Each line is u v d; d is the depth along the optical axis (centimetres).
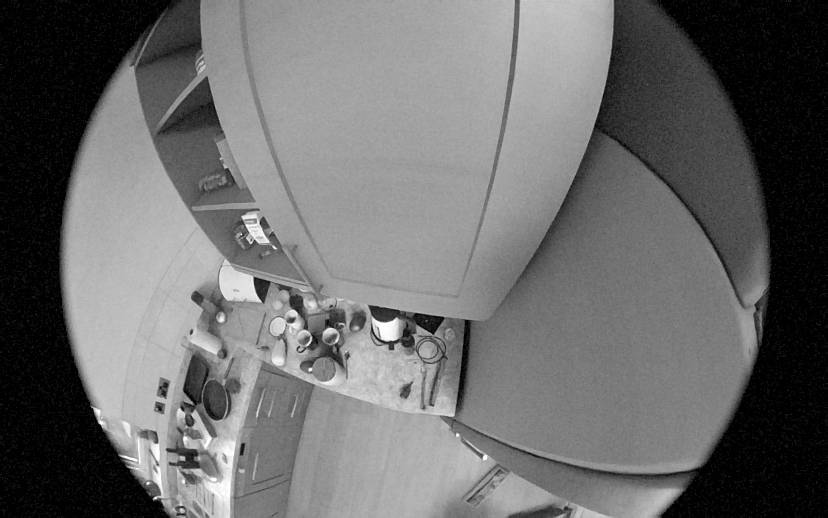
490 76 13.0
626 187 13.4
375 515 71.9
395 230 31.6
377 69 13.9
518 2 5.6
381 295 48.6
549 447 16.2
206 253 87.9
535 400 25.4
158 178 41.6
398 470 104.7
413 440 122.8
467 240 30.5
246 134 19.2
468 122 17.3
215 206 37.9
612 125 14.4
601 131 16.9
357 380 79.8
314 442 114.7
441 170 22.4
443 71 13.5
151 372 32.7
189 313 73.2
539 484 12.8
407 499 85.5
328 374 70.3
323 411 134.7
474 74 13.2
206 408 52.1
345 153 22.2
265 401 82.1
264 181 26.1
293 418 106.3
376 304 58.0
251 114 16.8
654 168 9.5
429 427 130.0
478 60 11.9
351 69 13.9
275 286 110.4
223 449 41.6
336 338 91.6
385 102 16.8
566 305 24.8
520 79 11.9
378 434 125.6
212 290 94.2
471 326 94.8
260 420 73.5
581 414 14.1
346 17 9.0
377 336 90.1
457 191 24.2
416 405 73.2
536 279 36.6
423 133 19.2
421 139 19.7
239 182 38.7
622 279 14.2
